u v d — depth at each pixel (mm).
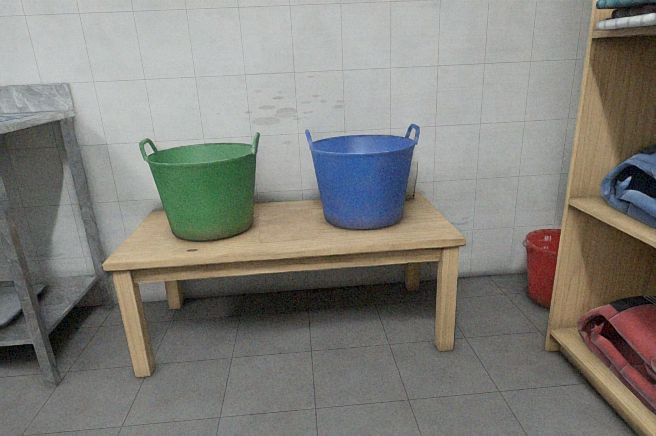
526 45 1872
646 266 1550
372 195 1542
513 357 1615
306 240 1541
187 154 1769
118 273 1462
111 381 1586
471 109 1942
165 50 1768
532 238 2007
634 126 1379
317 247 1479
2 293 1860
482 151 2008
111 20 1719
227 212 1550
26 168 1875
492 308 1932
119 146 1876
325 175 1573
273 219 1761
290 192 2000
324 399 1456
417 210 1793
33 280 1979
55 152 1863
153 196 1957
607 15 1265
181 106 1843
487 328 1793
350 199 1556
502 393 1447
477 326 1809
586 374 1489
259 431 1340
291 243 1522
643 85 1339
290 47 1801
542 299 1911
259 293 2149
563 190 2103
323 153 1527
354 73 1854
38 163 1872
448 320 1623
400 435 1303
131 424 1389
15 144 1840
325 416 1386
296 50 1807
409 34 1821
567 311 1586
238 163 1509
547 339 1628
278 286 2149
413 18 1802
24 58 1738
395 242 1491
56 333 1894
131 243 1586
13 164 1865
